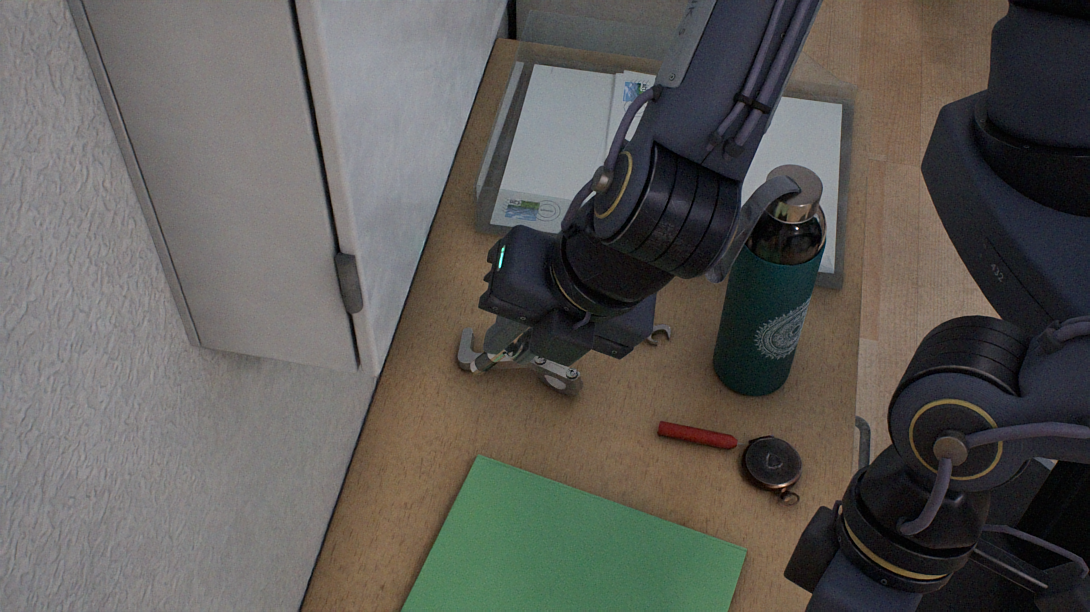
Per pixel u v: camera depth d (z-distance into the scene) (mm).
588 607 935
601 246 758
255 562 825
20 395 494
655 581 948
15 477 500
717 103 704
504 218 1181
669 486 1011
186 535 694
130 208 562
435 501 1001
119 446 591
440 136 694
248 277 597
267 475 820
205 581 736
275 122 509
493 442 1035
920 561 620
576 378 1040
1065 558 1562
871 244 2292
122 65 501
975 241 1051
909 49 2630
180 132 526
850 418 1053
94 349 550
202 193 555
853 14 2699
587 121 1263
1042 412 557
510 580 948
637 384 1073
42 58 470
